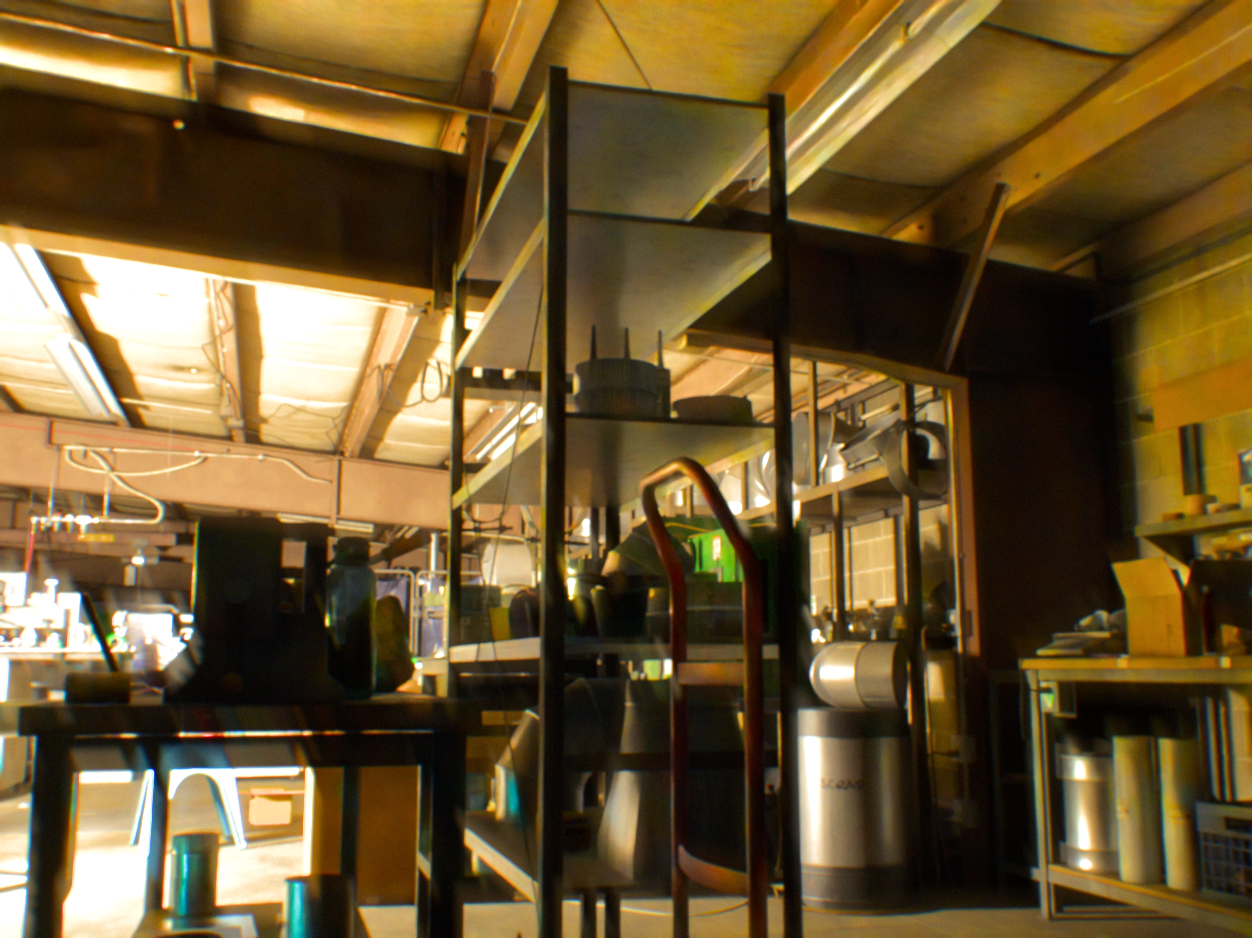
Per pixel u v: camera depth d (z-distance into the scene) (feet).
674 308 9.272
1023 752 17.137
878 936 13.846
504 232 10.004
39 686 34.286
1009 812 16.950
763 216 16.925
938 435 18.341
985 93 14.015
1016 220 17.676
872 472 19.315
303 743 5.964
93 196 14.950
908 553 18.093
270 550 6.037
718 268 8.347
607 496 10.441
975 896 16.264
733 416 7.628
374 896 15.705
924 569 22.977
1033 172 15.519
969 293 16.810
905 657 16.445
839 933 14.006
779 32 13.331
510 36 13.498
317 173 15.711
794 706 7.280
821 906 15.468
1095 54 13.261
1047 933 13.988
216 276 21.666
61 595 33.840
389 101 15.669
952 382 17.609
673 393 29.134
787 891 7.106
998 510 17.583
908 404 18.392
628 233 7.673
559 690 6.929
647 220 7.496
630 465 8.852
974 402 17.734
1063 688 14.749
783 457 7.491
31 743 32.981
